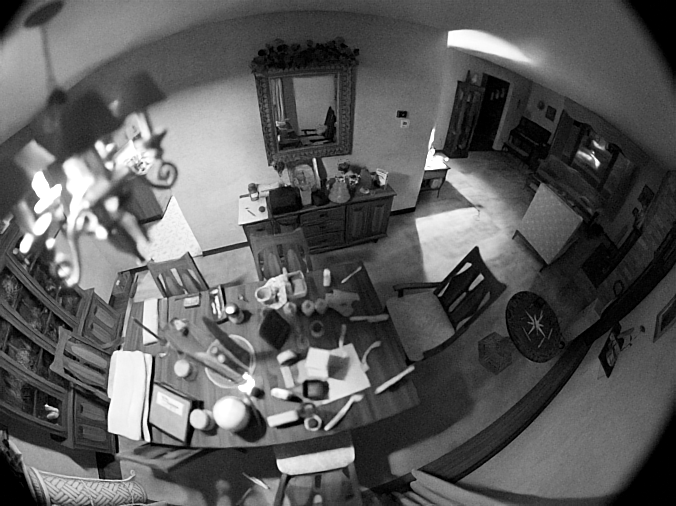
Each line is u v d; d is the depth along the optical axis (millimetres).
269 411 981
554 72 1192
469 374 1644
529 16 385
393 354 1195
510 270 2425
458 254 2649
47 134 912
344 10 1226
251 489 1033
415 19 1266
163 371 1068
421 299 1717
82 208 396
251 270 2546
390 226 3017
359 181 2420
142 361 987
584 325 1279
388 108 2046
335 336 1289
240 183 2205
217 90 1508
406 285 1655
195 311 1384
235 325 1330
